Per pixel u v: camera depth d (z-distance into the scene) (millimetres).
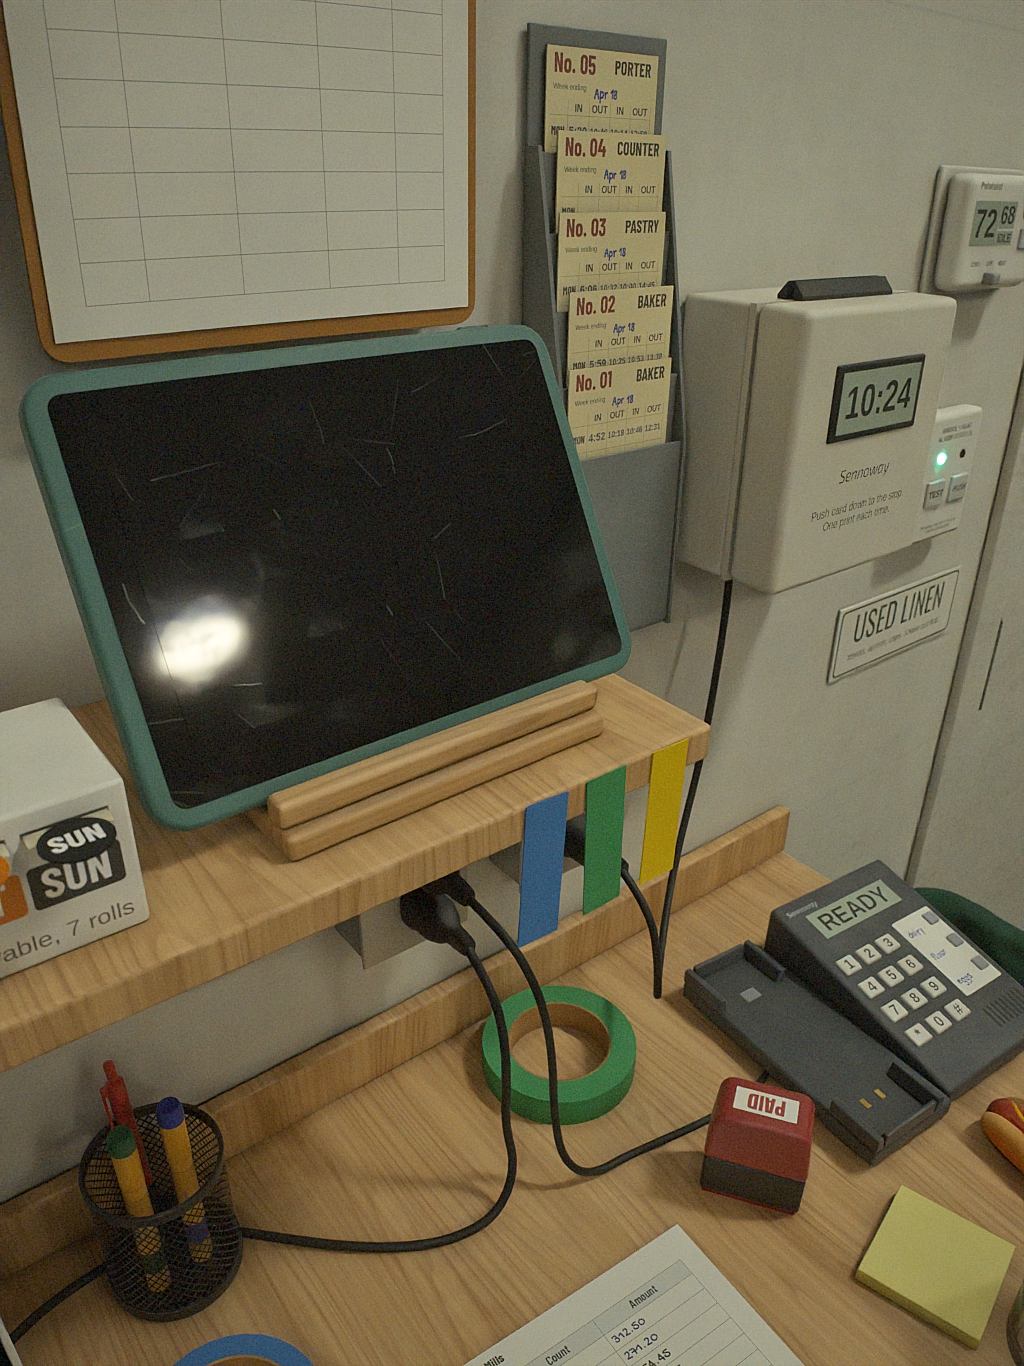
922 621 1042
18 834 325
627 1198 667
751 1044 764
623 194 591
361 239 493
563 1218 654
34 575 480
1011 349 961
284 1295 604
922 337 679
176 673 391
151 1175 609
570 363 594
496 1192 670
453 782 441
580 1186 675
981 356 932
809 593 898
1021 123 837
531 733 473
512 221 570
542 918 477
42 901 340
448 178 508
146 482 391
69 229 412
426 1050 780
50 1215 609
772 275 718
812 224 724
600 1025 778
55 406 375
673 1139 707
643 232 601
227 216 449
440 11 472
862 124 717
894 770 1140
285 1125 710
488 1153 698
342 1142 703
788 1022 782
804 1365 570
